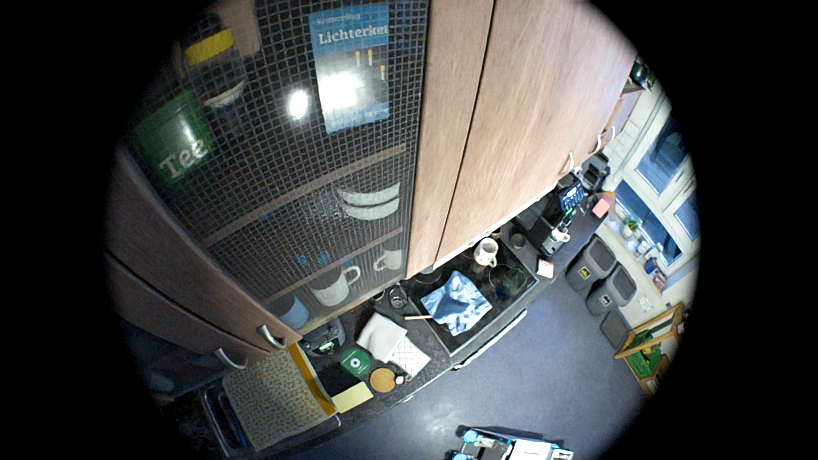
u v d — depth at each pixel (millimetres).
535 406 1594
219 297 284
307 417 826
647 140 1289
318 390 888
